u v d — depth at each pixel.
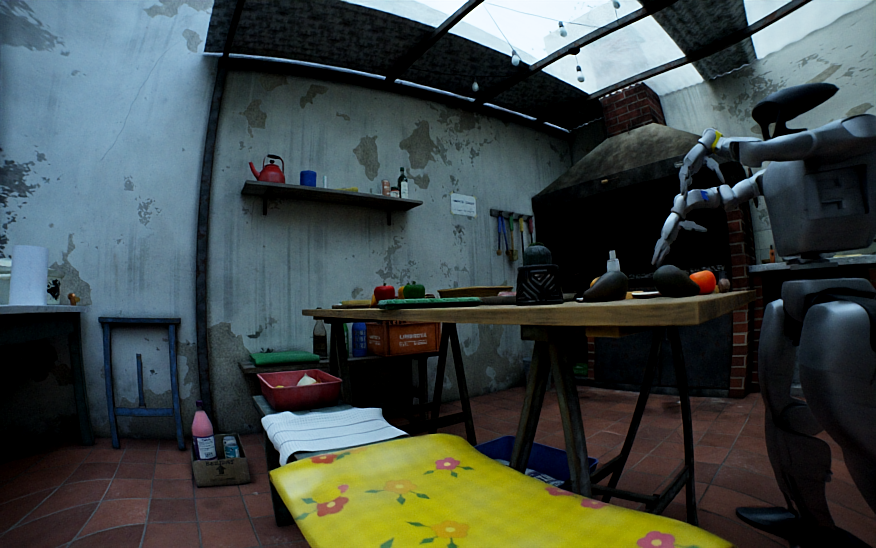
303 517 0.486
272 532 1.015
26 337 0.914
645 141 2.647
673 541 0.293
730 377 1.859
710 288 0.719
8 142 1.369
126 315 1.710
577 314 0.539
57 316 1.180
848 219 0.600
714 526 0.763
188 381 1.868
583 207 3.755
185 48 1.920
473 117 3.175
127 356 1.689
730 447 1.197
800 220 0.646
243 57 2.143
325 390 1.097
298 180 2.314
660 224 3.013
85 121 1.572
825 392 0.569
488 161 3.217
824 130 0.572
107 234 1.672
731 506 0.830
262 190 2.077
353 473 0.600
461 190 3.019
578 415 0.612
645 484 1.145
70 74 1.517
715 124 2.468
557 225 3.463
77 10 1.548
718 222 2.500
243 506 1.167
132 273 1.748
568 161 3.899
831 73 1.837
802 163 0.633
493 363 3.054
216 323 1.988
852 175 0.602
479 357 2.978
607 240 3.516
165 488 1.167
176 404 1.684
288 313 2.219
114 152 1.694
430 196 2.849
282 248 2.231
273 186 2.021
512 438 1.571
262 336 2.124
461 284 2.937
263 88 2.215
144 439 1.660
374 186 2.601
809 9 1.928
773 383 0.756
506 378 3.122
